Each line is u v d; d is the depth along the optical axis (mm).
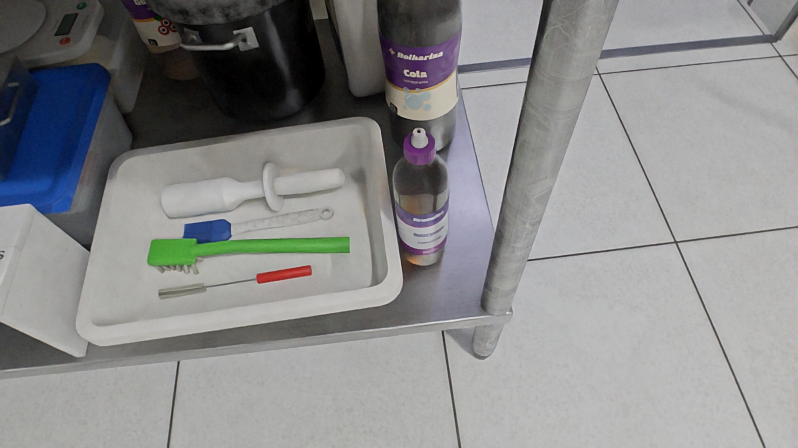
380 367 792
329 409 761
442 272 634
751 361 765
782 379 748
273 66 704
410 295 620
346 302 539
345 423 749
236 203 670
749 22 1192
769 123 1019
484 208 682
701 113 1042
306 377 789
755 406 729
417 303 613
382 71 758
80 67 685
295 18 682
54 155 605
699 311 813
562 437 723
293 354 810
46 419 771
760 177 948
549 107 296
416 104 646
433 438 732
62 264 575
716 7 1228
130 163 669
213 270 648
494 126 1050
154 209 704
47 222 558
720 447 703
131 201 665
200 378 796
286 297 622
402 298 618
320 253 653
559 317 821
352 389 776
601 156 994
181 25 648
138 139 785
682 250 874
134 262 641
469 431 735
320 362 801
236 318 535
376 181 623
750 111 1039
